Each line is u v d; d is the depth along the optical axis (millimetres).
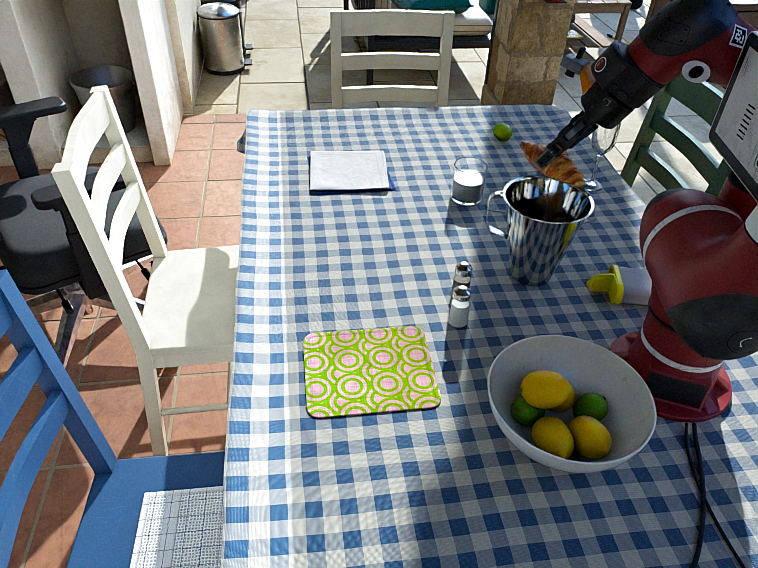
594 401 986
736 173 878
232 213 2793
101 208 1373
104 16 3191
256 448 966
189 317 1613
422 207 1513
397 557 846
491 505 911
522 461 971
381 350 1137
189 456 1296
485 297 1266
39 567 1563
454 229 1447
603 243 1428
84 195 1253
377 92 2181
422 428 1011
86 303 2114
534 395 948
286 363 1107
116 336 2183
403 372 1098
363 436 995
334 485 926
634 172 1966
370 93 2178
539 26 3235
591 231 1463
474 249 1390
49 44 2922
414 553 851
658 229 856
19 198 1943
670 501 928
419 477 942
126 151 1581
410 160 1689
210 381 2045
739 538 888
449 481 939
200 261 1792
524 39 3267
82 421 1156
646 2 5613
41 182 2019
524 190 1280
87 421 1176
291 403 1039
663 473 965
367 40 3725
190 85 3522
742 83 877
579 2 4059
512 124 1883
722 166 1564
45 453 1052
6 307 970
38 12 2816
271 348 1133
